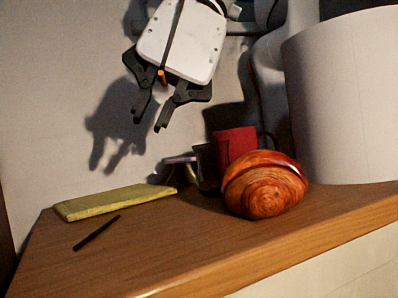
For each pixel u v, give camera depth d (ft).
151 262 0.772
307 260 0.876
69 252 0.964
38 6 2.000
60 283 0.733
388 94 1.190
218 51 1.251
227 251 0.764
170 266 0.728
